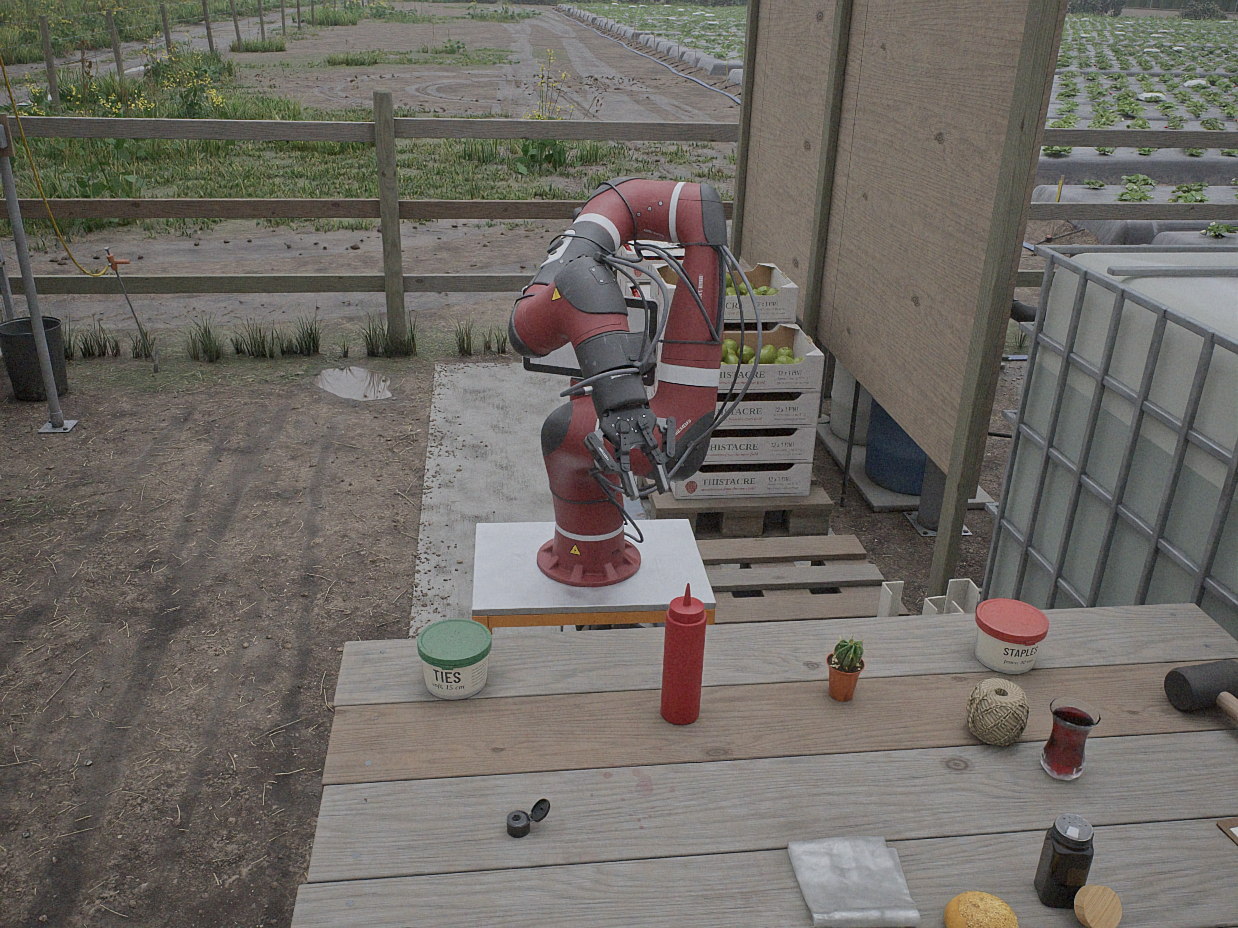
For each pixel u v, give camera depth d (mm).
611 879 1212
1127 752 1440
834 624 1706
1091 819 1321
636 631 1672
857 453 4250
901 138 3154
